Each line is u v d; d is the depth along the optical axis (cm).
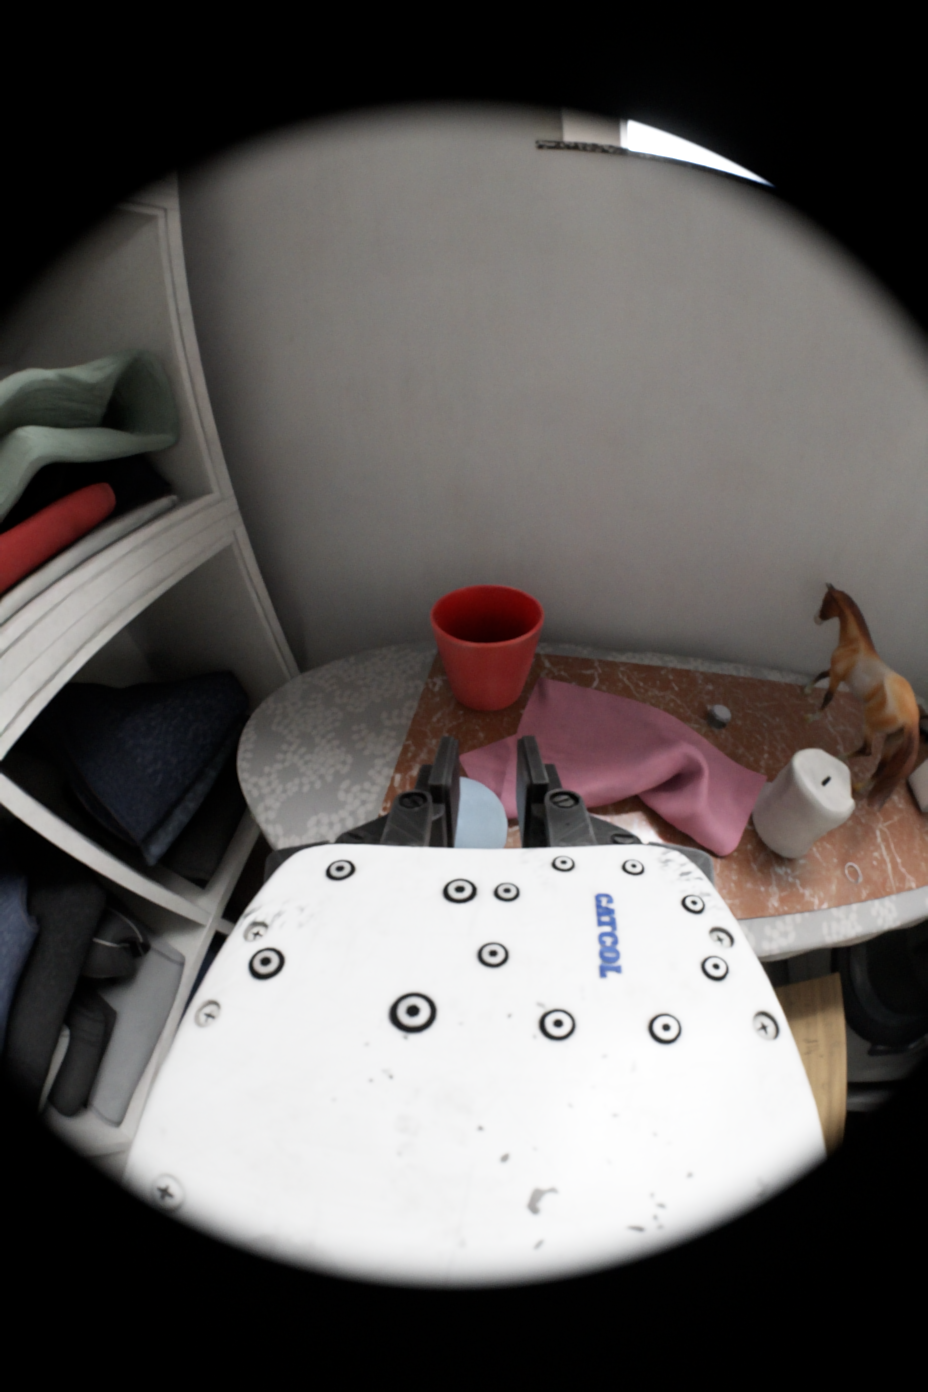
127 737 32.3
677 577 38.2
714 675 38.8
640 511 34.1
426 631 52.1
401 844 8.8
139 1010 23.0
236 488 40.1
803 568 31.7
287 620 55.6
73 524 18.5
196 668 54.2
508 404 29.4
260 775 32.3
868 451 19.2
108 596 22.0
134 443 21.2
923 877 15.3
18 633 14.4
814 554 30.0
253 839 45.1
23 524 14.5
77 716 29.5
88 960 19.7
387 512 40.3
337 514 41.4
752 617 38.5
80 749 28.0
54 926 17.2
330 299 22.9
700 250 13.2
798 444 22.9
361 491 38.8
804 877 20.2
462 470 35.3
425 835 9.2
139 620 48.6
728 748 31.0
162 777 33.0
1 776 13.5
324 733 36.2
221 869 40.5
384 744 34.8
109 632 22.6
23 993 11.4
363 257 19.5
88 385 13.9
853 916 16.4
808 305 12.3
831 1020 17.0
